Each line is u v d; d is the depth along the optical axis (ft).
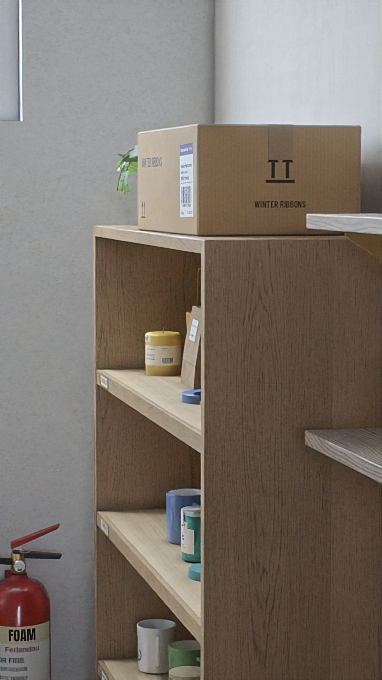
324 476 8.445
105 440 11.458
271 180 8.818
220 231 8.771
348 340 8.408
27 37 12.400
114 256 11.357
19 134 12.451
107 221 12.659
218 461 8.312
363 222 7.171
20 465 12.677
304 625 8.492
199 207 8.729
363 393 8.452
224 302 8.245
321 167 8.884
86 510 12.824
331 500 8.465
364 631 8.569
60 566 12.818
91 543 12.856
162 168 9.429
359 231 7.225
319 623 8.509
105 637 11.583
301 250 8.311
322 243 8.332
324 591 8.500
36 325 12.608
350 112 9.569
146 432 11.518
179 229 9.090
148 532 10.767
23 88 12.427
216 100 12.677
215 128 8.714
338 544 8.494
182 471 11.601
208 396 8.270
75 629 12.889
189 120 12.732
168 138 9.280
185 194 8.949
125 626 11.609
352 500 8.490
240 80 11.968
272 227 8.843
